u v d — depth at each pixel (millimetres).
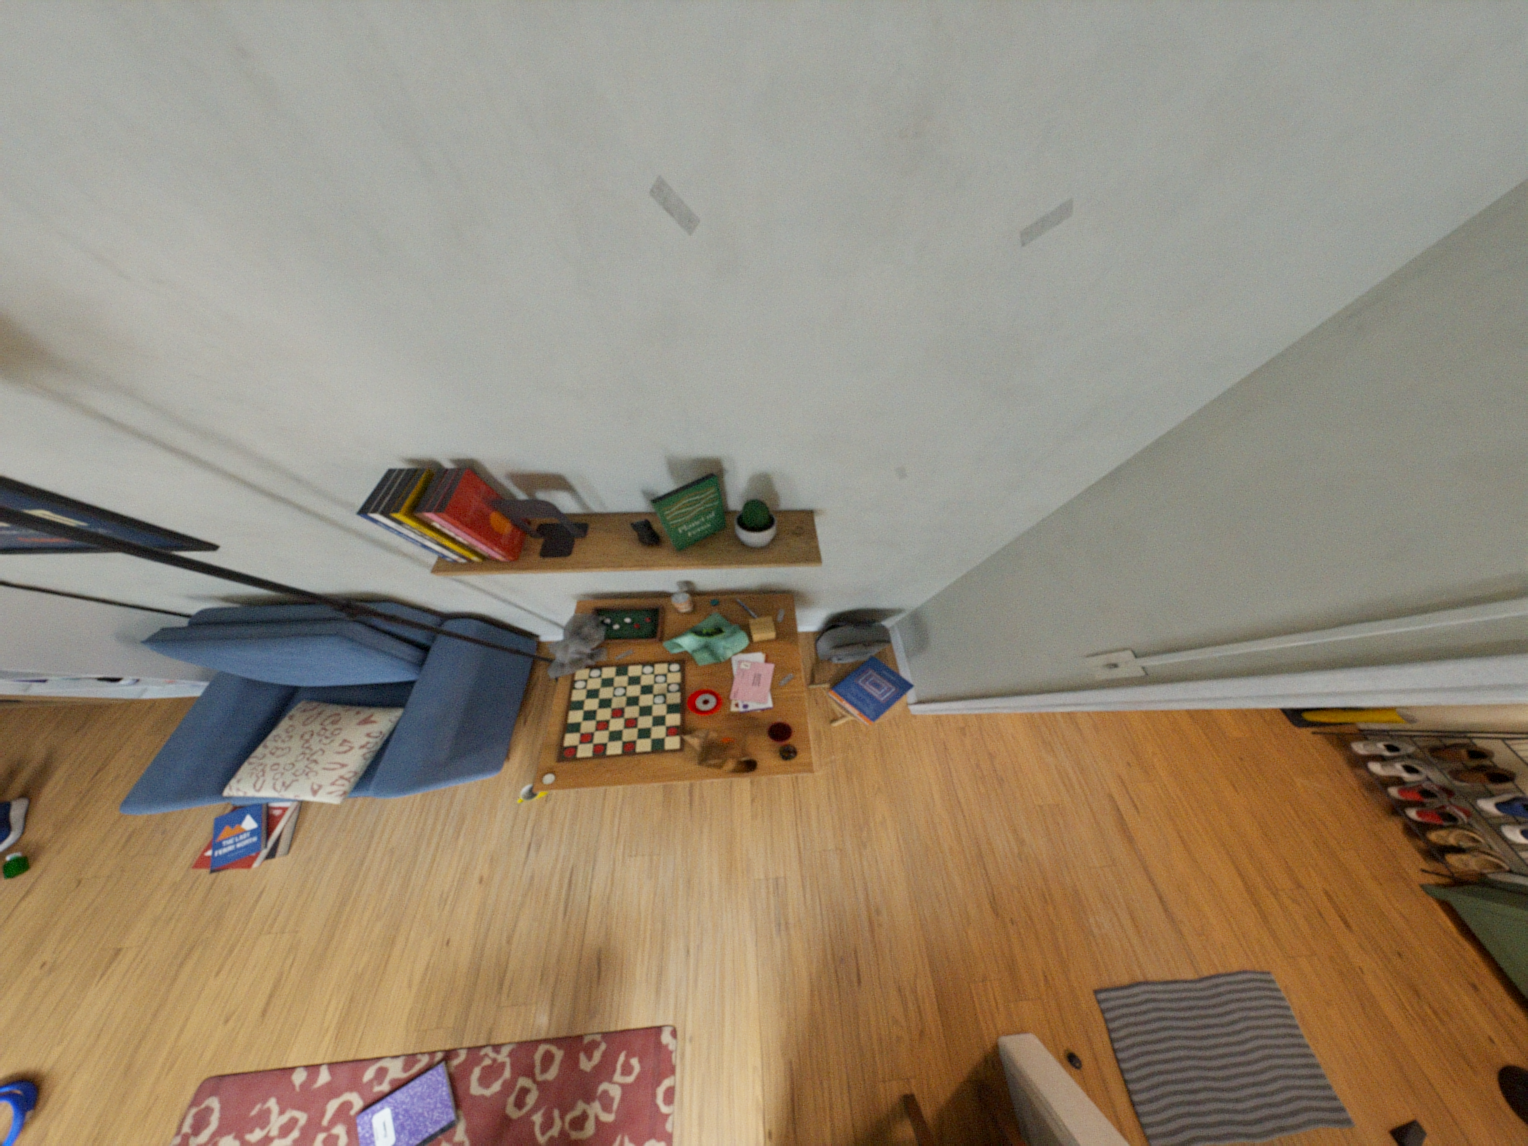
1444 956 1435
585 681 1149
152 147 291
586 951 1333
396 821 1509
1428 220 381
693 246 369
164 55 253
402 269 375
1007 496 845
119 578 1010
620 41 256
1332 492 480
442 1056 1188
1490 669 376
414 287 391
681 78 273
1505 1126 1214
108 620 1141
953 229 367
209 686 1235
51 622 1049
